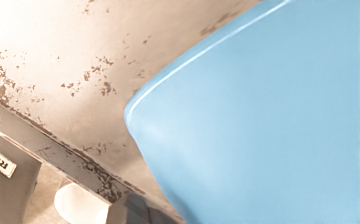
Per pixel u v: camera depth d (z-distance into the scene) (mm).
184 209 59
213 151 57
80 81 116
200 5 89
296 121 54
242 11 89
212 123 62
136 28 94
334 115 53
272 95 60
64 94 125
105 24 97
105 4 94
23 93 136
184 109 72
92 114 125
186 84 80
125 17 94
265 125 56
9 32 117
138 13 92
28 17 108
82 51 107
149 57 98
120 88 109
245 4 88
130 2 91
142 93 100
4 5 110
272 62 67
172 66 93
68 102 127
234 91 66
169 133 71
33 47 116
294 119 54
